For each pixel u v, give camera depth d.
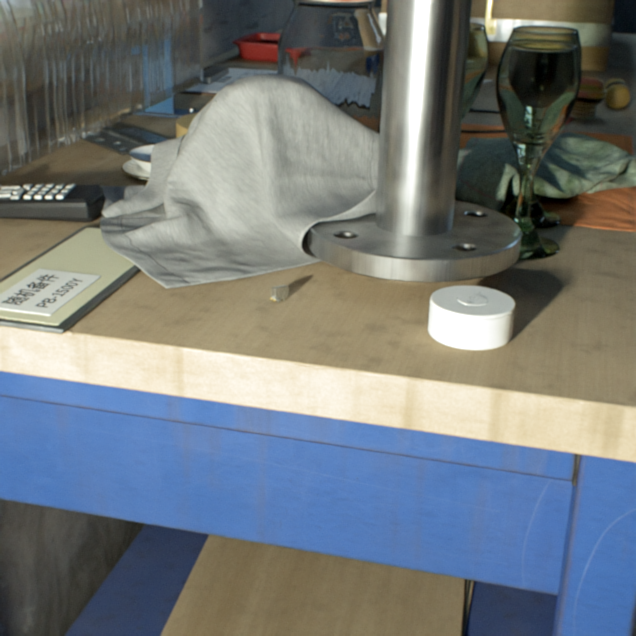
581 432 0.626
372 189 0.888
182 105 1.398
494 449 0.683
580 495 0.675
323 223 0.808
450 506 0.762
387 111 0.765
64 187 0.929
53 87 1.269
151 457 0.811
